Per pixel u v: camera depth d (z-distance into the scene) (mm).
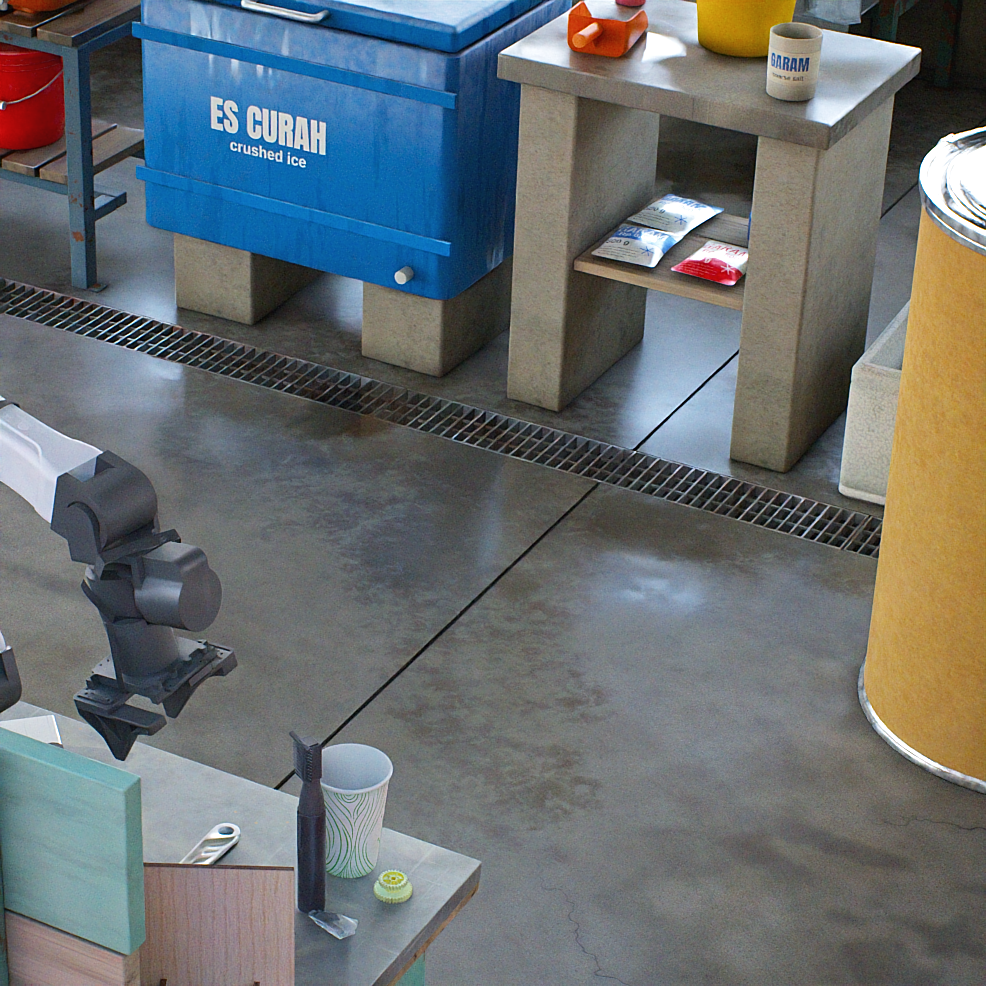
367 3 5034
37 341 5428
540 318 5170
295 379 5369
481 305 5427
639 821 4061
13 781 1945
